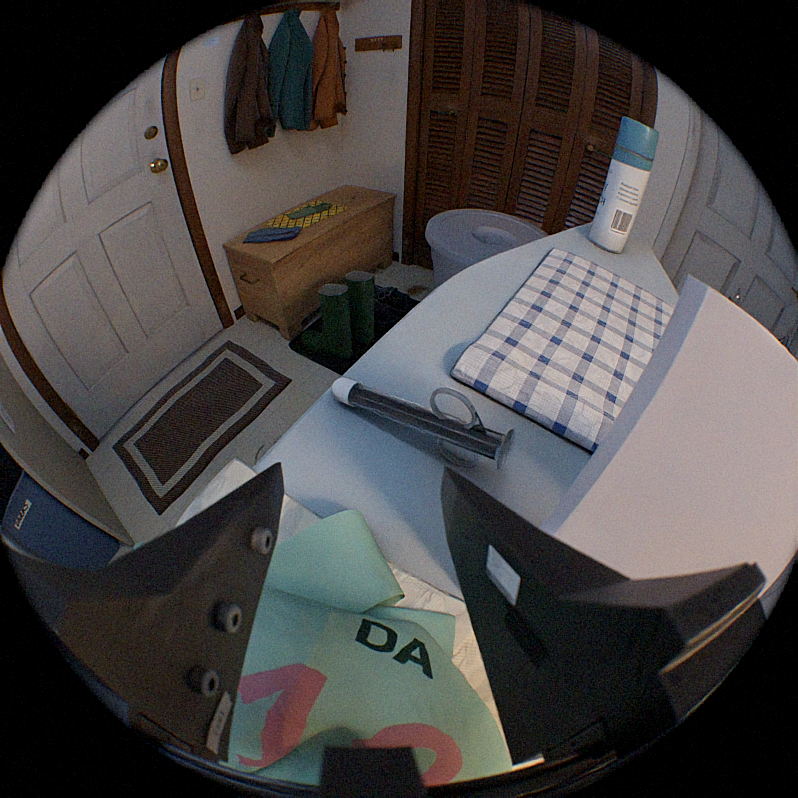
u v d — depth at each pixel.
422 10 0.794
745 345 0.064
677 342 0.079
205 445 1.245
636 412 0.096
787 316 0.866
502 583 0.061
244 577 0.066
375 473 0.241
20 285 0.583
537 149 1.189
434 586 0.194
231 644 0.057
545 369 0.296
